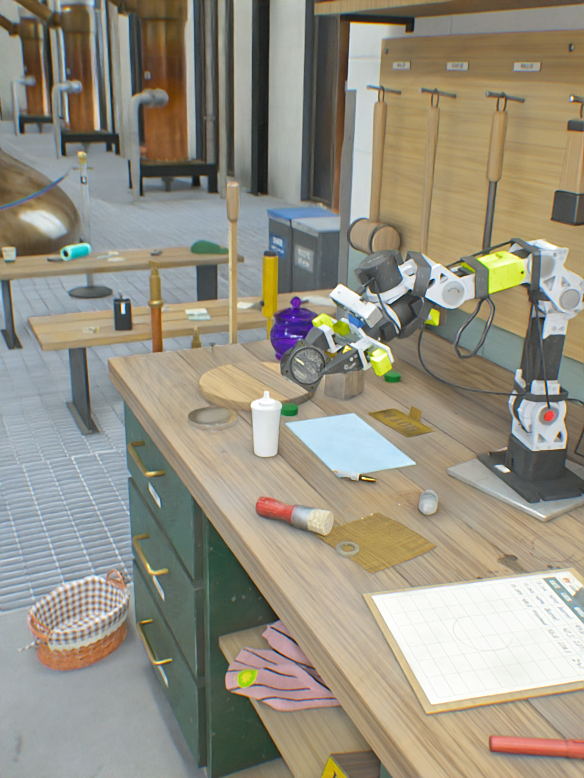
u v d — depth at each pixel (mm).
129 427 1998
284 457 1530
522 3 1435
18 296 5930
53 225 6816
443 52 1760
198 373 1943
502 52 1592
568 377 1576
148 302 2053
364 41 2083
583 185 1374
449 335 1914
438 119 1733
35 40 19250
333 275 4668
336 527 1296
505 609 1099
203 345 4995
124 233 8262
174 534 1733
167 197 10638
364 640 1041
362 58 2102
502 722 914
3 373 4466
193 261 5097
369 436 1618
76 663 2284
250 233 8417
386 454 1543
